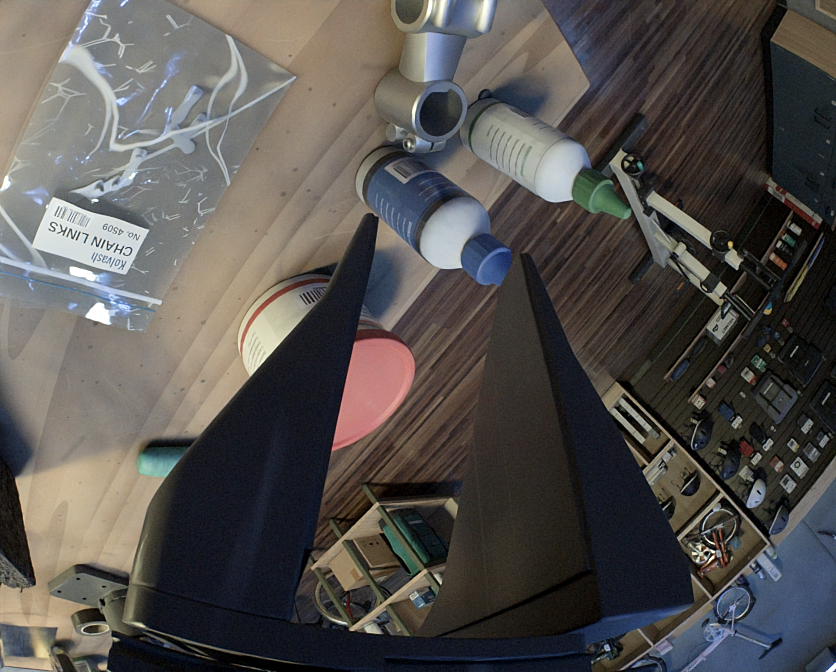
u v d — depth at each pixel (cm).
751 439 348.9
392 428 236.3
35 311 22.1
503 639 5.2
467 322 213.7
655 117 196.2
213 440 6.0
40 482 28.9
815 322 330.3
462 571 10.4
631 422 429.4
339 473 236.7
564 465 7.5
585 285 257.0
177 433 34.9
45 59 14.8
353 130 27.6
